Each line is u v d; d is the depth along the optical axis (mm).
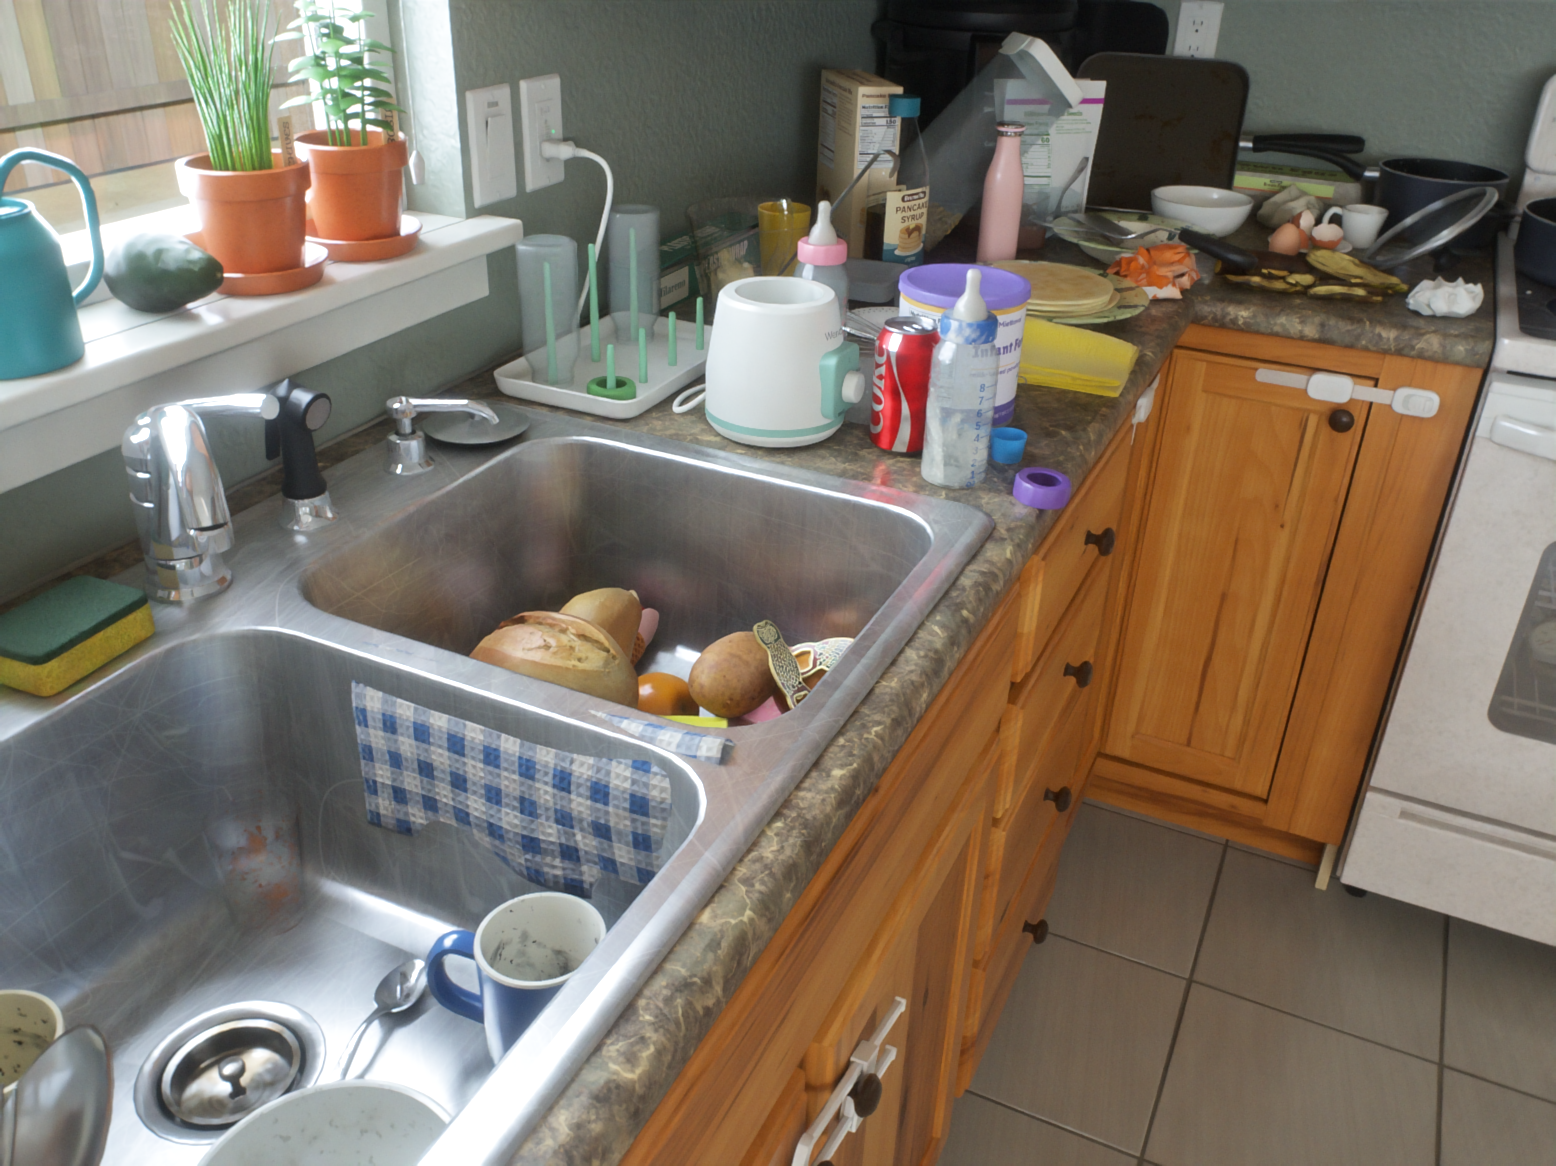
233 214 1049
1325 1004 1866
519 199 1401
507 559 1241
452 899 947
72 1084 397
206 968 910
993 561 1056
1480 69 2026
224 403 866
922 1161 1406
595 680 1020
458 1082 833
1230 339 1764
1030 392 1400
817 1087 928
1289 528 1845
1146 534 1934
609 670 1030
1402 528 1771
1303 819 2020
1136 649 2021
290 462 1038
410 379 1308
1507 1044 1811
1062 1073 1745
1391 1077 1755
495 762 873
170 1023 867
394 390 1290
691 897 694
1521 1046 1809
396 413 1137
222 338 1019
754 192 1900
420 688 883
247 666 934
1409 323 1662
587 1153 567
